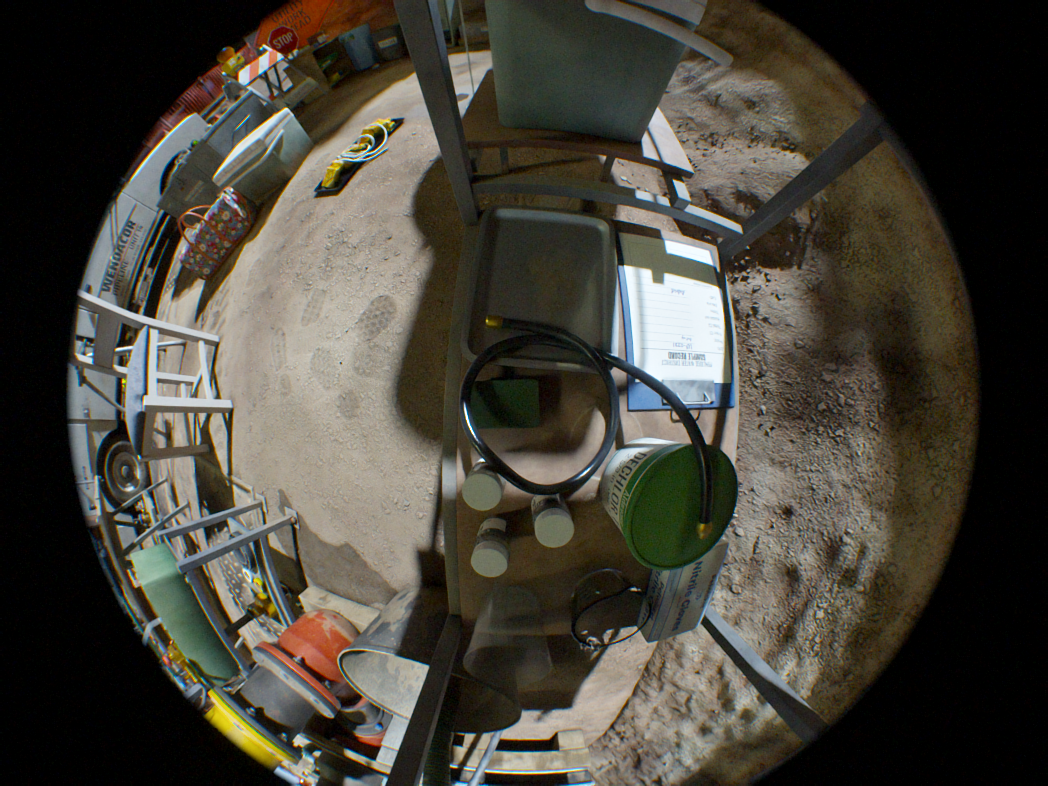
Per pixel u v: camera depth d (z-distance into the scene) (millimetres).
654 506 237
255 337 659
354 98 766
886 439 179
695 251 387
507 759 342
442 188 686
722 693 278
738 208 490
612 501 301
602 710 565
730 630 240
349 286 666
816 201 279
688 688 393
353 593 610
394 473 636
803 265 409
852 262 250
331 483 633
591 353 341
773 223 241
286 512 617
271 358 654
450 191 685
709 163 516
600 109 212
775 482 469
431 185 687
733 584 475
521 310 380
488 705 383
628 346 377
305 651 279
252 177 537
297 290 668
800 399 440
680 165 268
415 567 620
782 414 485
